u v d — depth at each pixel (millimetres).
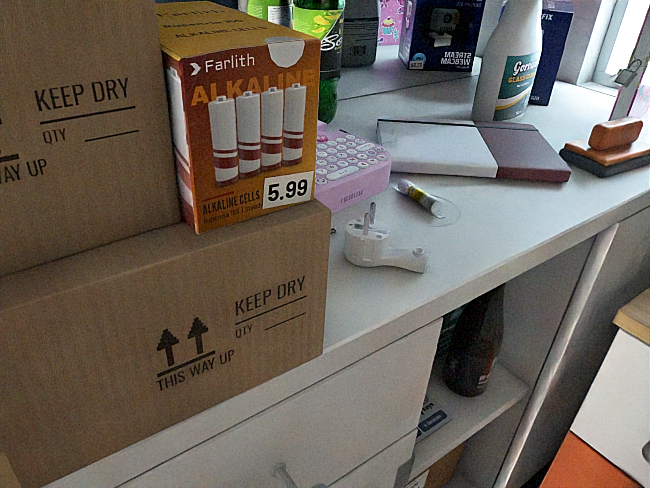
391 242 452
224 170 237
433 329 415
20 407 219
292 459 380
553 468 774
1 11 169
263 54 220
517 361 746
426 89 856
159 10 277
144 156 226
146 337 241
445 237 464
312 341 319
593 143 600
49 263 222
